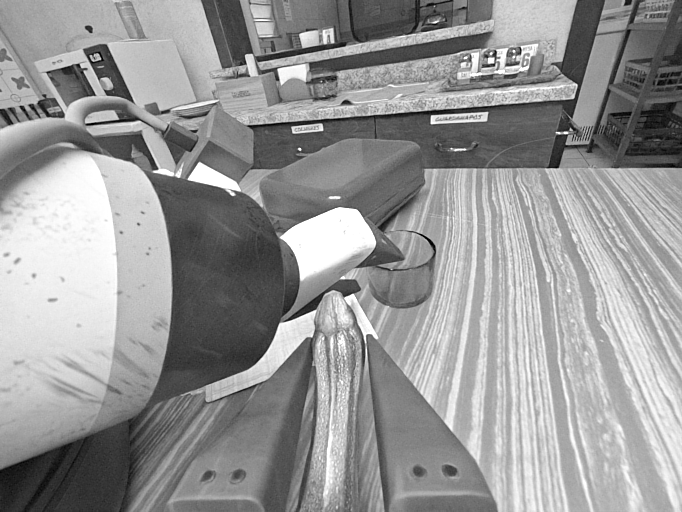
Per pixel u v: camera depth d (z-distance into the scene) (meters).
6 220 0.066
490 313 0.327
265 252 0.127
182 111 1.147
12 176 0.072
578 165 2.273
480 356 0.286
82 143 0.105
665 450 0.207
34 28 1.678
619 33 2.074
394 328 0.330
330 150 0.562
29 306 0.066
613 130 2.121
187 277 0.098
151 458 0.253
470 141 0.794
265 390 0.128
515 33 0.939
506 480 0.206
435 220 0.508
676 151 1.862
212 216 0.114
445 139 0.815
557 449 0.216
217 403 0.286
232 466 0.089
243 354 0.126
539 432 0.227
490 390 0.258
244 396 0.288
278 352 0.321
